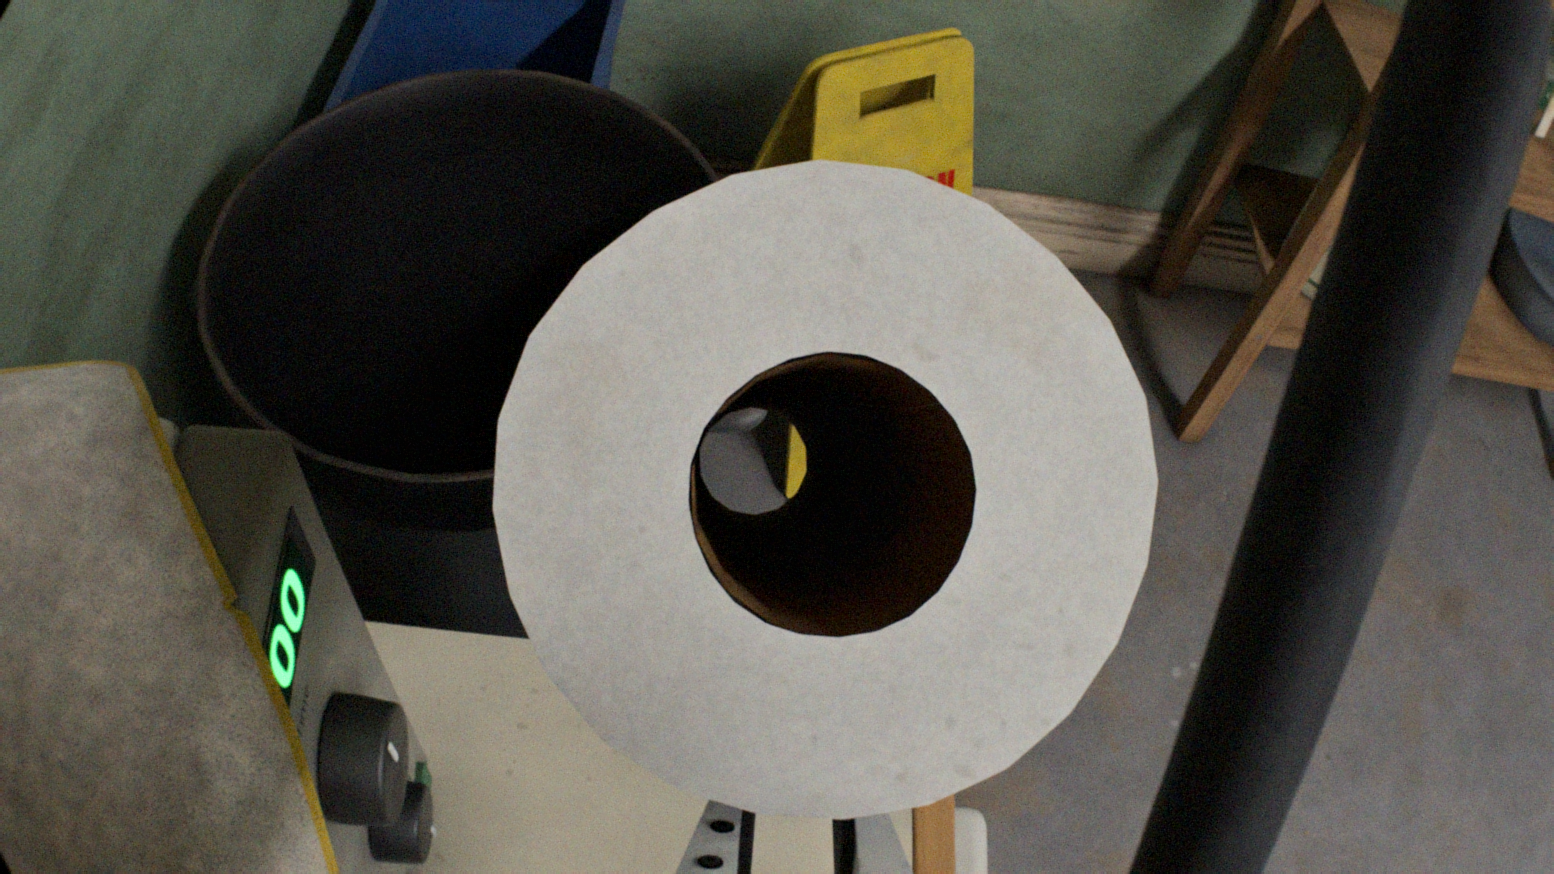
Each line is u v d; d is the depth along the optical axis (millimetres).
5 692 223
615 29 1421
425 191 1205
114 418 269
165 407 1106
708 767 166
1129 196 1863
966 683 168
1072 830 1440
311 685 305
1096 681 1561
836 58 1264
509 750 510
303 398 1217
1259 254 1633
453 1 1533
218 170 1172
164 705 230
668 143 1100
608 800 503
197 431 275
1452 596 1701
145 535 254
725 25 1616
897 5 1577
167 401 1110
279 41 1287
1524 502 1831
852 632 168
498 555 1008
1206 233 1898
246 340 1030
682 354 166
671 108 1748
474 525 926
